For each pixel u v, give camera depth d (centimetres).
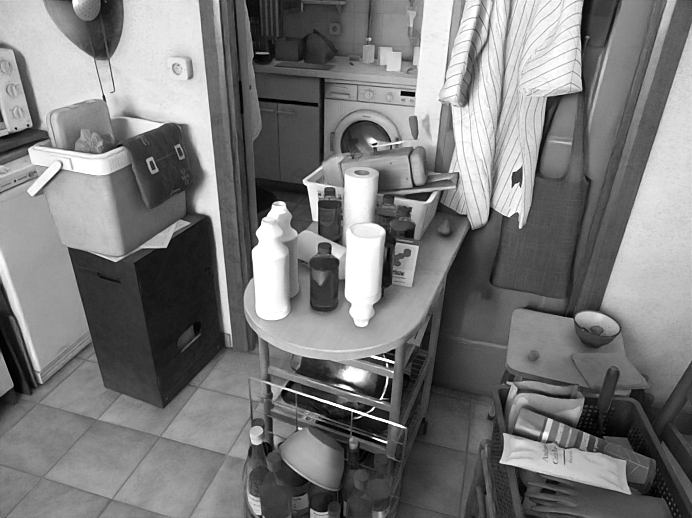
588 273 166.8
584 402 115.6
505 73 145.1
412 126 151.7
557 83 128.3
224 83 171.4
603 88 145.0
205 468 174.7
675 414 113.0
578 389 111.6
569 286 175.0
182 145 177.5
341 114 338.8
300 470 127.4
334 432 144.2
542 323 165.3
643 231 157.1
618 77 142.8
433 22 148.5
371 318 119.3
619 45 139.2
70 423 189.8
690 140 142.4
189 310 197.0
